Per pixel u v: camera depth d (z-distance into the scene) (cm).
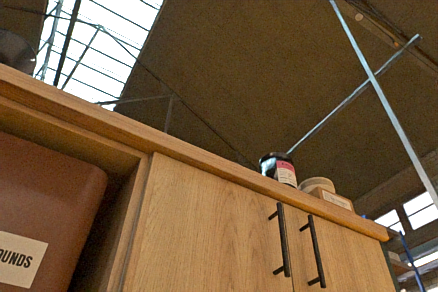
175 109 857.1
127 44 965.2
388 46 573.8
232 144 821.7
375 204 681.6
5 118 63.6
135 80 876.9
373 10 556.2
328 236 83.4
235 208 72.7
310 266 73.7
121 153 69.5
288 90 692.1
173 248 58.9
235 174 76.5
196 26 726.0
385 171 673.0
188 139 881.8
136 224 59.0
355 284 77.7
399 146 638.7
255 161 812.1
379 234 92.4
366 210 695.8
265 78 704.8
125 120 69.0
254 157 808.2
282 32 646.4
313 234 74.3
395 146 642.2
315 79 656.8
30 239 52.0
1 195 53.6
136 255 54.6
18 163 58.1
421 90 579.5
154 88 858.8
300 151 742.6
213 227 66.4
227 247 65.1
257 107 744.1
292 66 666.7
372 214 687.7
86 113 64.8
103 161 71.5
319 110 680.8
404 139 241.2
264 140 773.7
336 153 704.9
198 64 765.4
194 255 60.2
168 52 789.8
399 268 257.5
